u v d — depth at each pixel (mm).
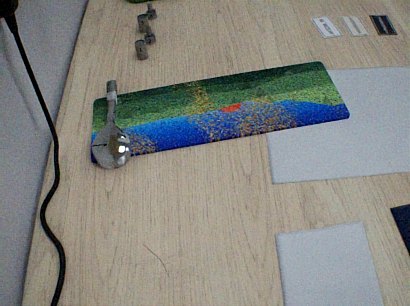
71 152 681
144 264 536
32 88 674
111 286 519
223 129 670
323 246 523
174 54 824
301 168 609
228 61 791
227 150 647
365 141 628
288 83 726
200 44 836
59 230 583
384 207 549
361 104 680
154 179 626
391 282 479
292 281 498
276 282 500
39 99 632
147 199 603
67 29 883
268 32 841
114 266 538
